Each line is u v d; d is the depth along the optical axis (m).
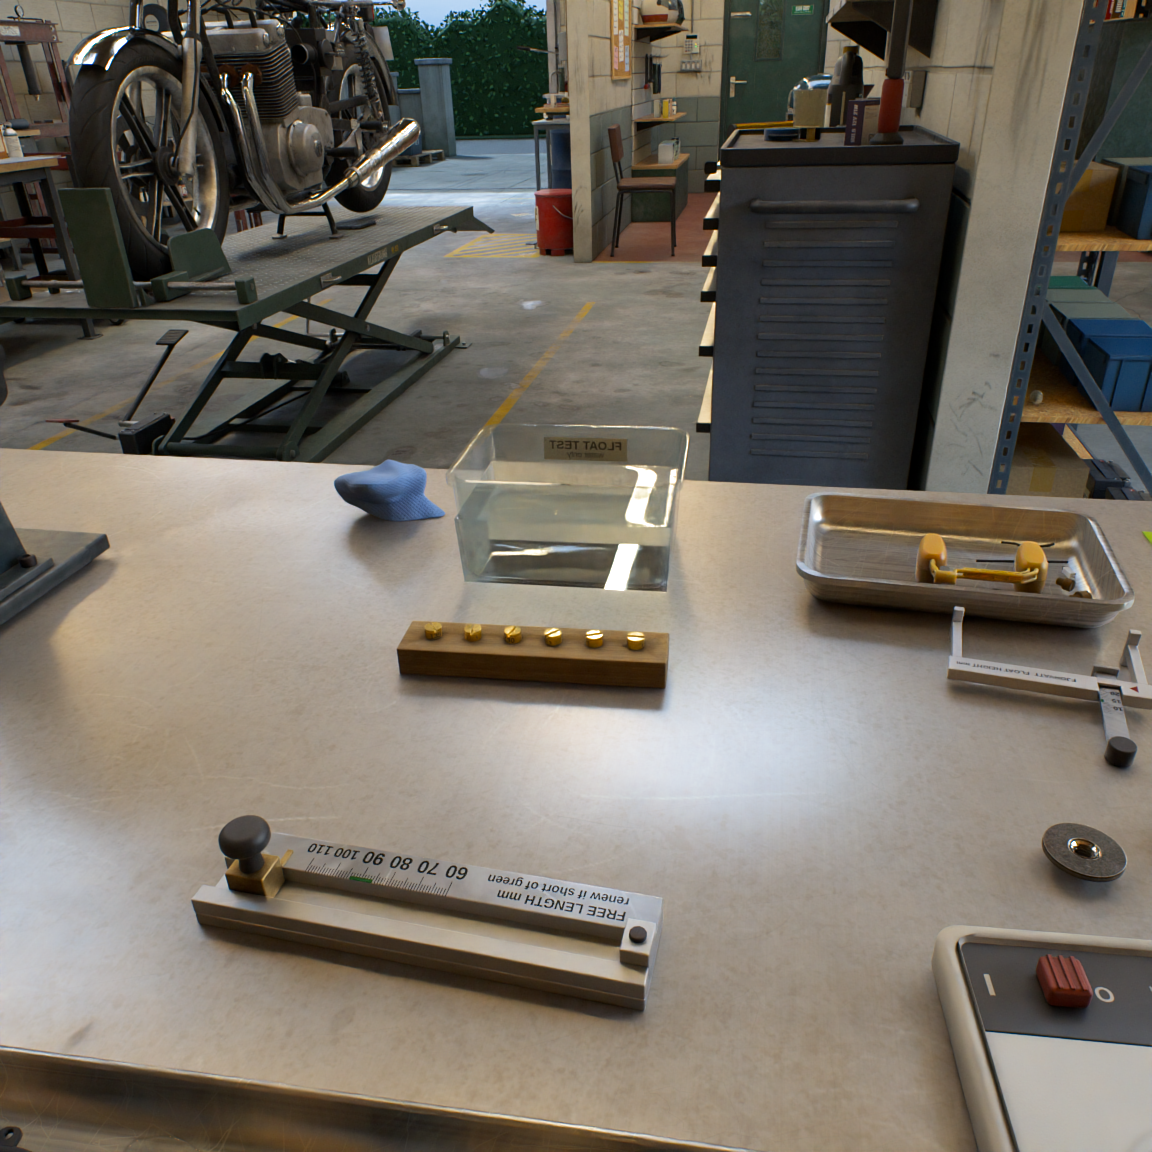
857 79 2.936
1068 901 0.308
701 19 9.192
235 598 0.506
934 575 0.467
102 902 0.320
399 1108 0.236
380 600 0.500
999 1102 0.233
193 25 2.680
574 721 0.401
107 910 0.317
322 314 3.214
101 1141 0.243
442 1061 0.264
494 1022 0.274
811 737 0.387
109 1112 0.248
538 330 4.787
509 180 11.757
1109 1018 0.253
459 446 3.310
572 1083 0.257
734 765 0.372
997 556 0.520
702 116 9.583
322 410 3.721
